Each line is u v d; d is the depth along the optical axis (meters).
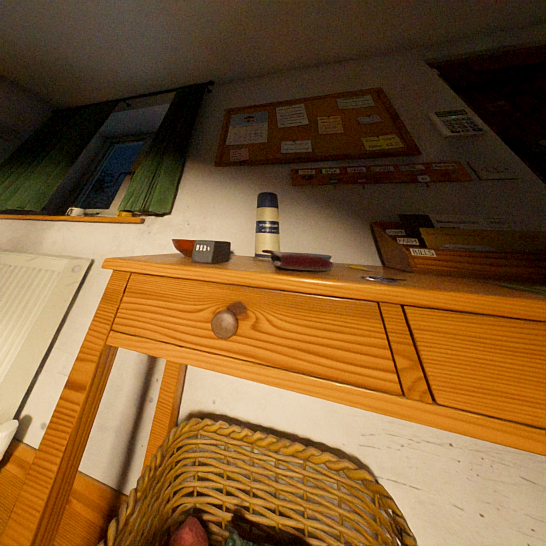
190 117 1.051
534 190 0.523
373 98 0.856
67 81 1.373
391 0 0.828
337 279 0.252
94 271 0.710
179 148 0.912
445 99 0.770
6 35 1.071
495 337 0.194
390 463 0.342
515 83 0.765
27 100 1.475
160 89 1.399
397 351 0.206
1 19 0.990
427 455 0.338
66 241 0.827
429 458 0.336
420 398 0.185
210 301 0.276
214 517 0.310
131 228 0.782
